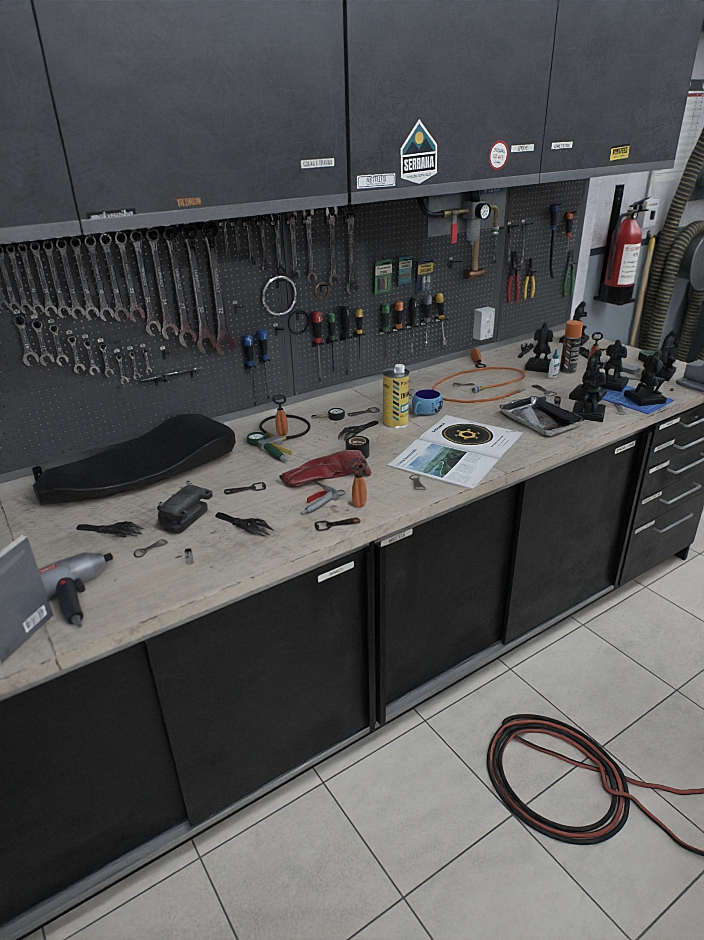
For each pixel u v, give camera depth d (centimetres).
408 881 174.8
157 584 149.4
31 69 127.1
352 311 237.5
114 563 156.8
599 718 219.6
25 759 141.8
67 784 151.1
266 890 173.7
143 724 156.8
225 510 176.5
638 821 187.8
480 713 222.6
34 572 133.9
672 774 200.7
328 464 188.6
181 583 149.5
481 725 218.3
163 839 175.6
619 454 225.5
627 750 208.5
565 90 203.9
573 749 209.3
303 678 178.7
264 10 146.3
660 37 217.6
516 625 233.0
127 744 156.5
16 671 127.0
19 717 136.7
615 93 216.3
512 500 205.7
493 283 271.5
